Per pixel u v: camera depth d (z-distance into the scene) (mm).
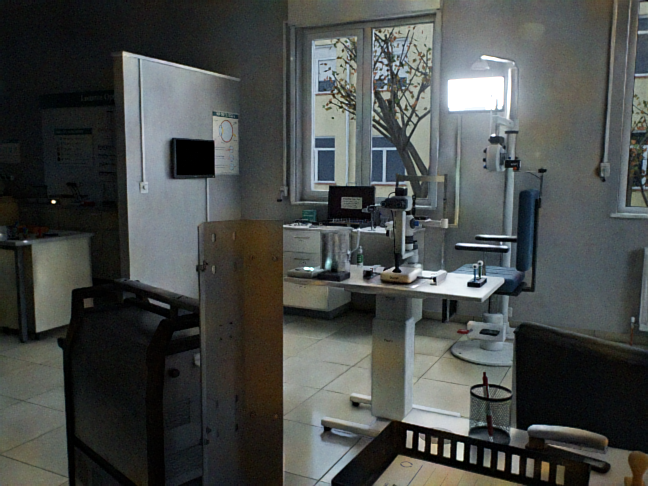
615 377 1314
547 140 4559
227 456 1660
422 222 2983
